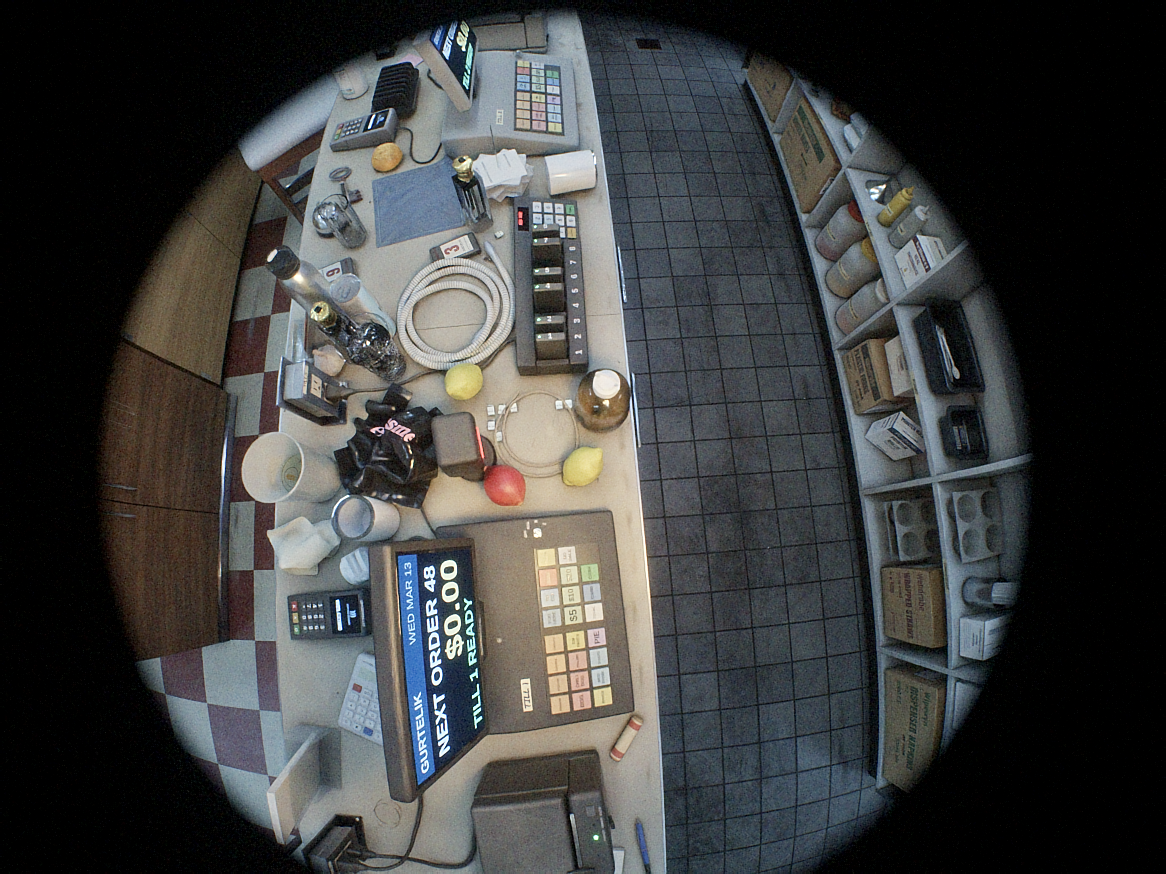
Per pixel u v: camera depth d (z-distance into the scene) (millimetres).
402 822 651
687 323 1763
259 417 1743
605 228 818
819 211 1581
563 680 631
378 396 772
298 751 601
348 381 779
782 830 1428
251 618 1606
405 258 818
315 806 655
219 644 1590
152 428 1289
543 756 656
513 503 684
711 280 1794
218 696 1554
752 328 1755
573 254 754
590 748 668
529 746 670
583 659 642
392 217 835
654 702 677
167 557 1324
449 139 789
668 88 1996
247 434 1733
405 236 826
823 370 1719
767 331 1751
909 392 1335
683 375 1727
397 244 825
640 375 1731
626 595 706
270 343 1799
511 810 526
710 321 1763
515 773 611
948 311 1160
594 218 823
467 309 796
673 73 2020
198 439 1521
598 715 637
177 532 1385
